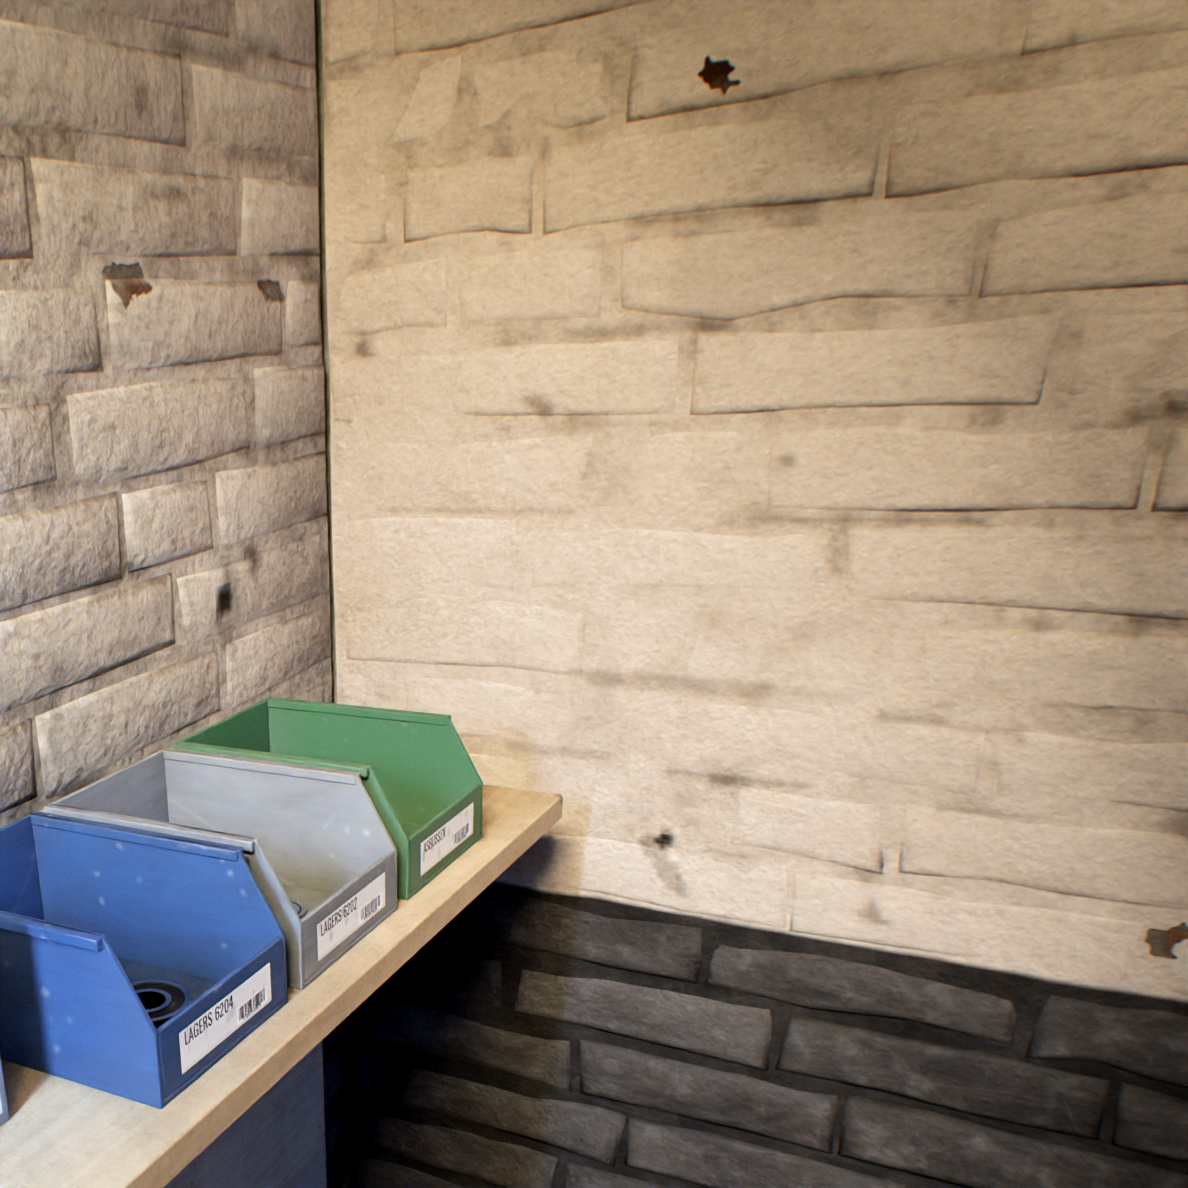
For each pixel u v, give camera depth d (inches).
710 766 38.34
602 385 36.11
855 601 34.57
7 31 27.25
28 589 30.77
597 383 36.16
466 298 37.31
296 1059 26.49
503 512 38.95
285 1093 45.10
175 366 34.21
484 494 39.10
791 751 36.88
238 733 36.45
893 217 31.09
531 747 41.27
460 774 34.91
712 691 37.51
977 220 30.24
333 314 39.67
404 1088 49.24
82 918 29.90
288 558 40.49
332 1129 50.66
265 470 38.45
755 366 33.84
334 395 40.62
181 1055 24.19
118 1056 24.09
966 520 32.64
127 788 32.50
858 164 31.07
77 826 28.84
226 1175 42.54
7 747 31.12
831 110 30.97
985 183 29.89
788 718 36.57
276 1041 26.00
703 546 36.19
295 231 37.57
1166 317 29.00
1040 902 34.78
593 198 34.50
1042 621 32.47
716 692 37.45
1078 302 29.79
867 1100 39.55
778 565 35.28
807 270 32.40
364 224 38.19
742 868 38.91
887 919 37.05
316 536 41.71
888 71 30.11
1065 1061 35.93
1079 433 30.63
